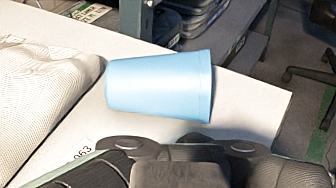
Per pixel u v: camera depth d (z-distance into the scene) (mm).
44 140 361
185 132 383
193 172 56
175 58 375
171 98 363
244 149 140
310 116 1758
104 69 451
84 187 100
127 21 586
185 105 366
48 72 374
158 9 1004
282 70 2020
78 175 104
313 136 1658
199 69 359
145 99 367
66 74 379
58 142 361
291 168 128
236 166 134
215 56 1155
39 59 410
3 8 554
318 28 2418
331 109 1666
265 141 380
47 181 98
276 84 1924
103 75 442
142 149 131
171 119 396
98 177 107
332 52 2029
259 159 134
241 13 1376
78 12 961
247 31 1863
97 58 420
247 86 444
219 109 412
